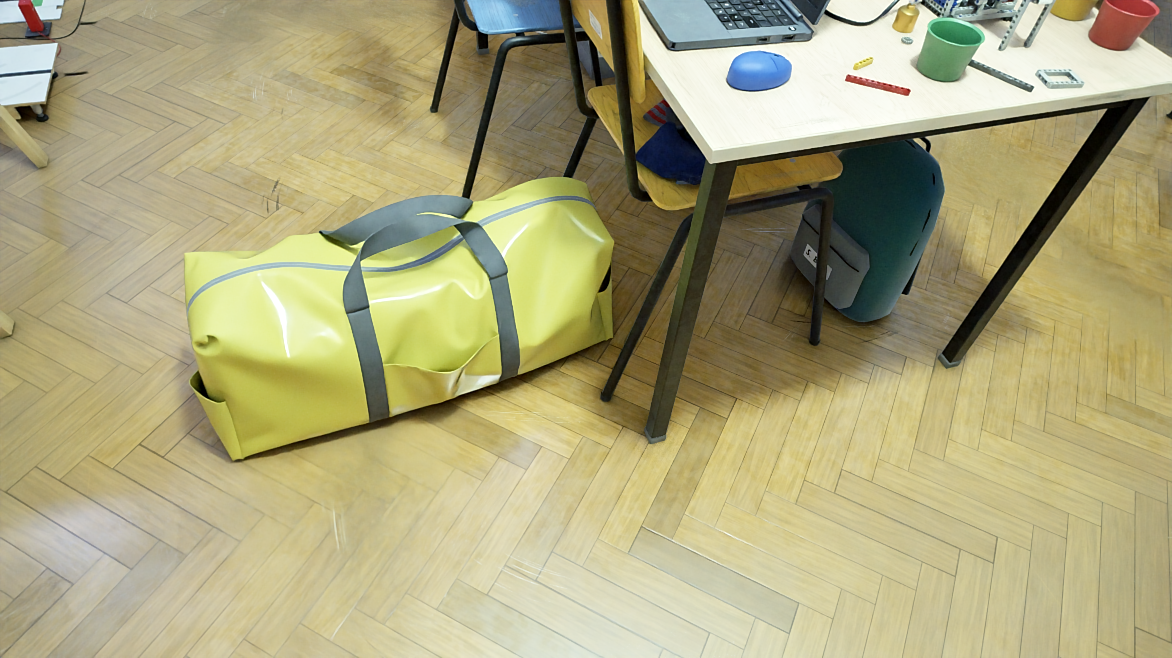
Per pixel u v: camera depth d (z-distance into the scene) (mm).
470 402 1498
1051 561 1361
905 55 1077
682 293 1150
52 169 1865
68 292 1609
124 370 1488
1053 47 1126
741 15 1092
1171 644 1276
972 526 1396
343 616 1208
